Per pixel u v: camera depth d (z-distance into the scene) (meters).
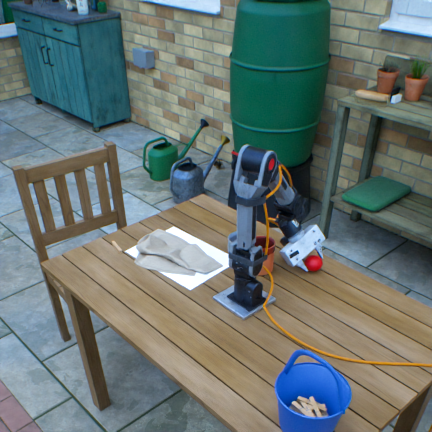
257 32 2.578
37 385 2.280
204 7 3.504
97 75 4.338
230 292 1.527
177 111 4.236
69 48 4.227
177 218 1.896
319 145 3.320
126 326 1.437
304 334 1.399
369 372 1.287
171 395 2.227
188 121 4.190
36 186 1.978
